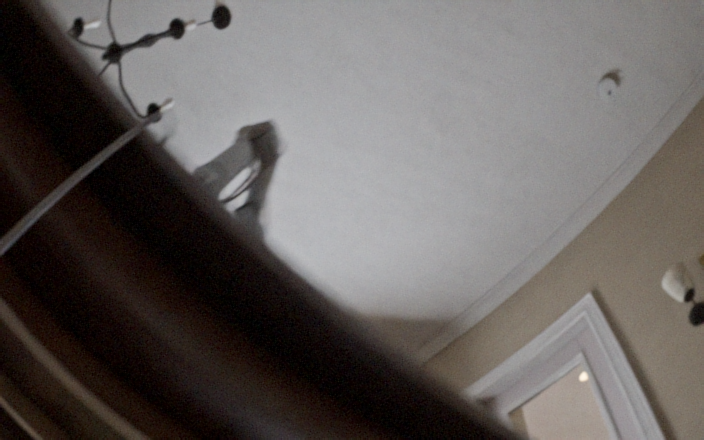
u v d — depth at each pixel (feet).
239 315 1.188
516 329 7.947
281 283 1.139
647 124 7.632
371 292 9.088
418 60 7.284
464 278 8.958
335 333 1.205
